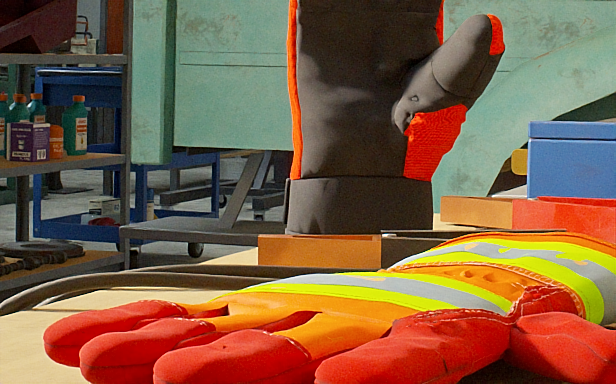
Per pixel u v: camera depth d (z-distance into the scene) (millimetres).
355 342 526
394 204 935
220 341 498
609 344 520
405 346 493
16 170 5576
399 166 932
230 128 3478
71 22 6286
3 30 5713
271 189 8913
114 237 6558
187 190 8624
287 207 964
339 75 942
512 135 3045
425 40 942
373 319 544
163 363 474
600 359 517
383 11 947
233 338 498
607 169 1266
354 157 930
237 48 3480
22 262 5712
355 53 945
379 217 933
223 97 3484
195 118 3500
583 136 1272
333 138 929
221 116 3484
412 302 555
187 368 467
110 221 6751
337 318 546
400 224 935
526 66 3129
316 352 506
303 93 940
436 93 914
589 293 628
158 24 3470
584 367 521
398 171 934
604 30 3114
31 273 5694
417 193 942
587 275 643
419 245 824
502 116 3060
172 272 779
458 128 929
